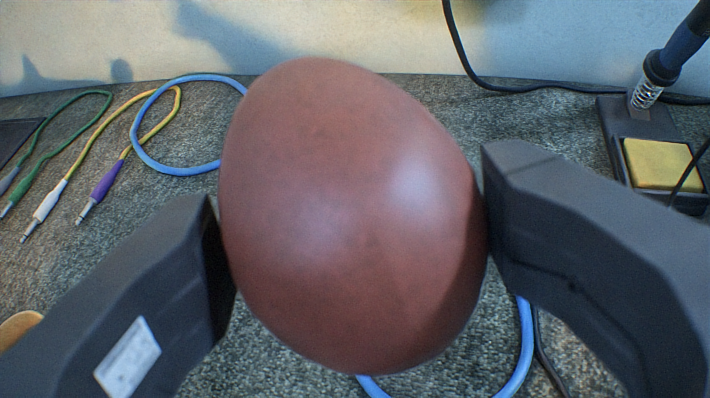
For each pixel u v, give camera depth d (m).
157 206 0.384
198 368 0.271
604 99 0.379
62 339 0.057
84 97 0.573
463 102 0.426
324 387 0.254
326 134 0.078
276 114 0.083
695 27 0.227
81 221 0.379
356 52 0.474
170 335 0.077
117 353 0.063
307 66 0.093
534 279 0.080
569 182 0.073
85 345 0.057
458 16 0.415
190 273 0.081
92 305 0.064
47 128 0.533
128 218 0.379
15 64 0.598
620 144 0.334
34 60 0.583
